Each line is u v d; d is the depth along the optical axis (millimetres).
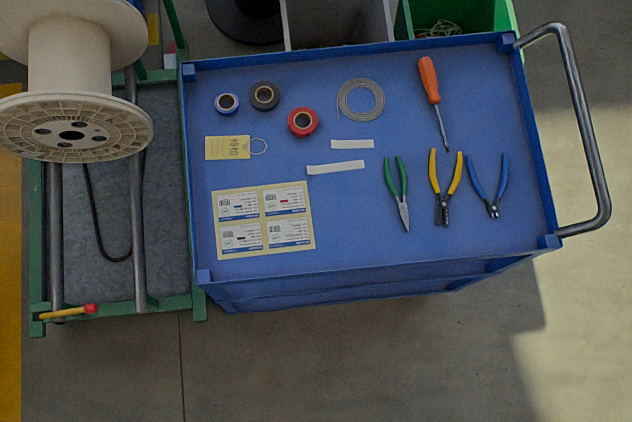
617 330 1838
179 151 1853
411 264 1096
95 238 1790
